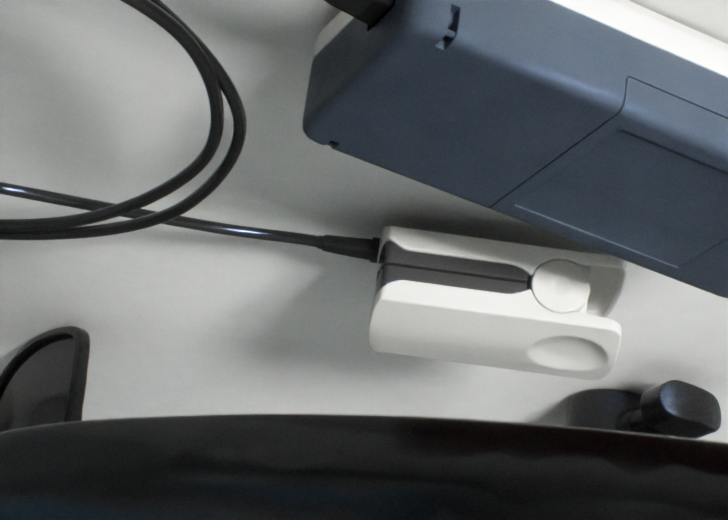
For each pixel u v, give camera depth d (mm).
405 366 590
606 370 501
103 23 438
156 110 470
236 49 441
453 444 103
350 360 590
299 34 433
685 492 96
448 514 99
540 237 506
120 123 477
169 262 544
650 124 393
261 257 534
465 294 484
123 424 114
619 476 98
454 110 397
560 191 422
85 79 460
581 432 102
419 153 414
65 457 113
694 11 408
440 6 375
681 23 413
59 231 482
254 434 109
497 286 486
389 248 489
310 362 595
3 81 465
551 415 611
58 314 584
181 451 109
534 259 489
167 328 584
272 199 504
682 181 411
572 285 486
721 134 399
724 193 414
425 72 386
